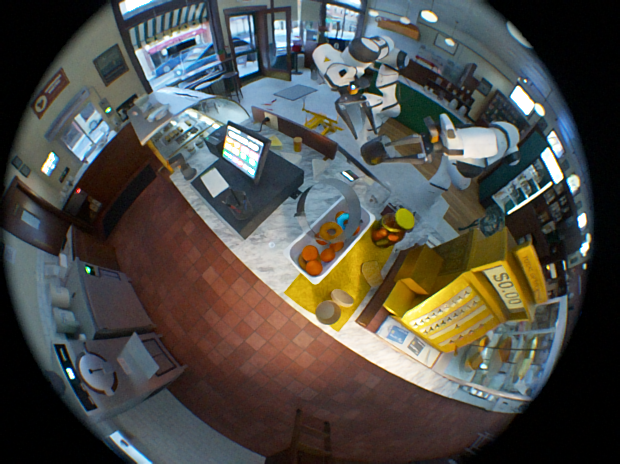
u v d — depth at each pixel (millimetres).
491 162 283
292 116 2507
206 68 1879
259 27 1985
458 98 1460
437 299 341
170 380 788
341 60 342
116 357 471
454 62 2268
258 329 1352
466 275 276
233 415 896
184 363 1123
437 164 2222
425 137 351
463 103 1445
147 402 519
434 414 670
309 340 1319
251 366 1193
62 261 509
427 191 792
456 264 327
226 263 1585
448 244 421
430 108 1876
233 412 917
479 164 291
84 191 1229
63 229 842
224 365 1174
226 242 726
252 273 1557
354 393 1055
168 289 1441
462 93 1367
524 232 1248
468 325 288
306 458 475
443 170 650
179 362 1118
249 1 1090
